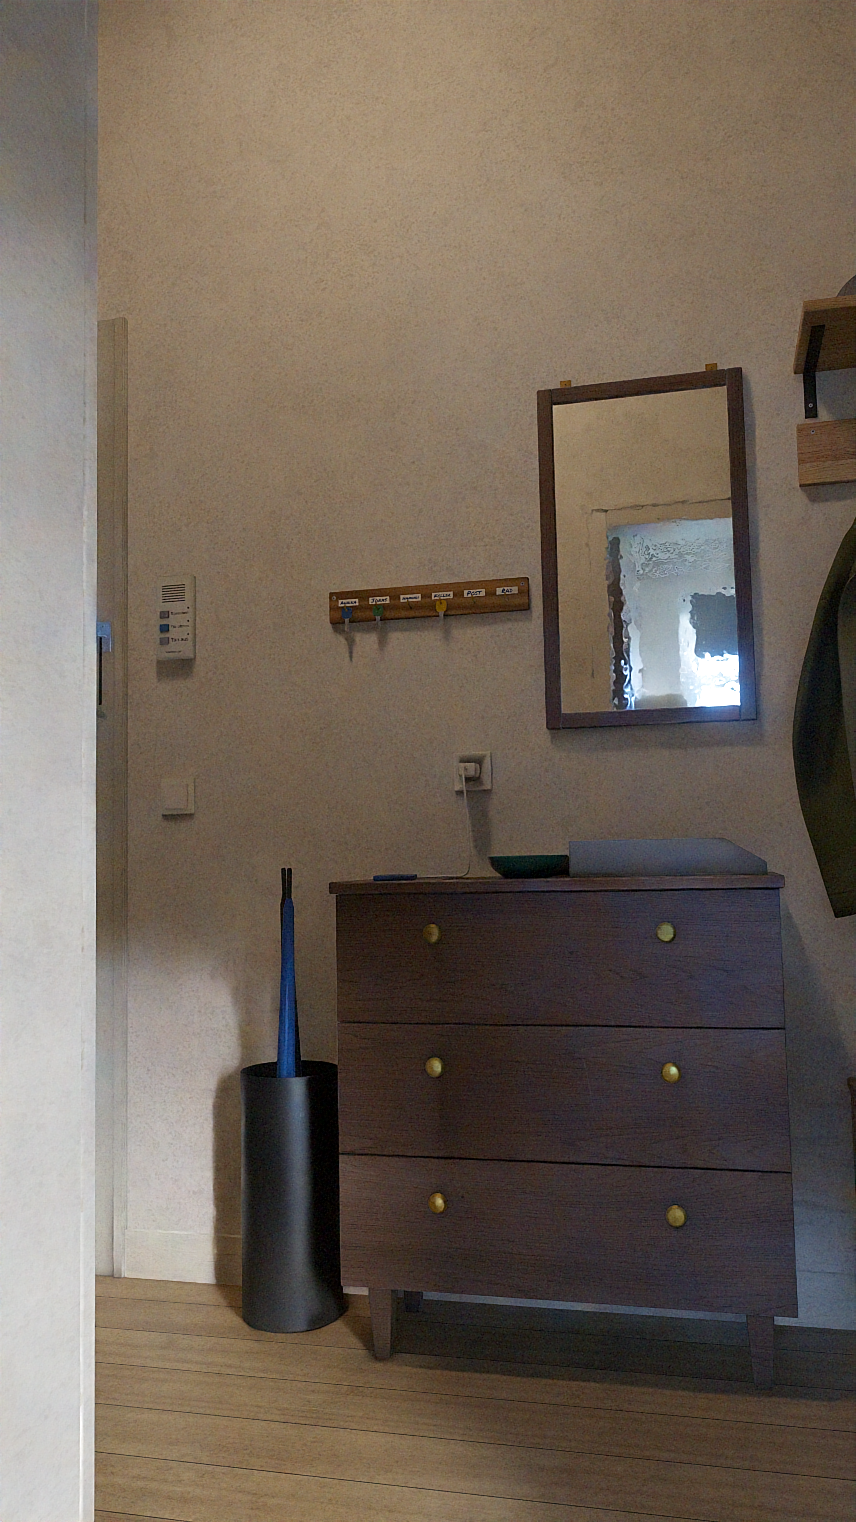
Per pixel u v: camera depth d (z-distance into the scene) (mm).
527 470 2450
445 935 2060
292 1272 2211
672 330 2398
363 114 2602
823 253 2335
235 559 2598
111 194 2744
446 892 2057
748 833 2288
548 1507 1597
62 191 645
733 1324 2203
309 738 2524
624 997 1978
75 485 646
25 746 589
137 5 2764
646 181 2434
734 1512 1576
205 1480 1685
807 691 2163
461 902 2058
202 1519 1585
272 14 2675
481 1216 2009
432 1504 1611
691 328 2388
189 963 2554
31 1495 570
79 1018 629
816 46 2369
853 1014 2217
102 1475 1705
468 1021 2039
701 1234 1920
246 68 2681
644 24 2460
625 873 2035
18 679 586
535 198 2490
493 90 2531
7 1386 554
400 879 2107
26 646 594
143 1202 2539
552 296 2465
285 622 2558
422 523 2498
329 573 2541
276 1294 2209
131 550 2662
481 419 2483
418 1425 1836
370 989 2086
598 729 2374
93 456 667
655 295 2412
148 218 2715
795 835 2267
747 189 2381
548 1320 2241
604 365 2427
